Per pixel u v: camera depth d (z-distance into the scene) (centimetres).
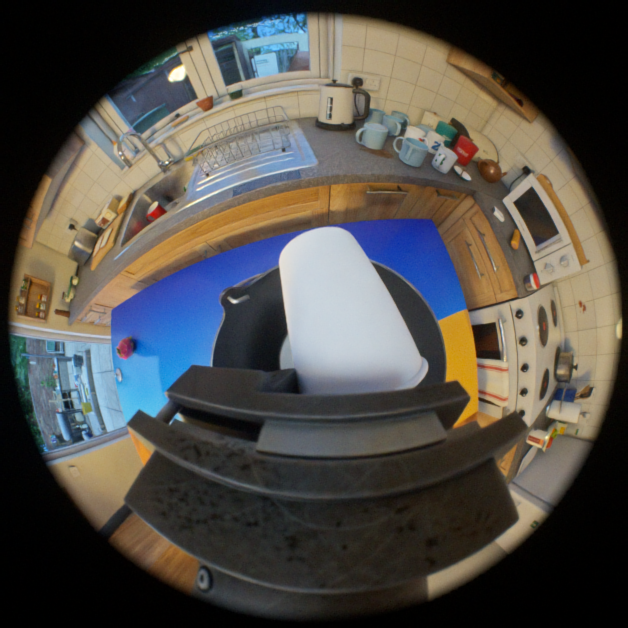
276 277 23.9
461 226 58.8
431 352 22.2
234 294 20.2
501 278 44.8
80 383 106.0
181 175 48.7
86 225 32.6
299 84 28.7
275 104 35.6
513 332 40.0
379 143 37.2
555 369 24.4
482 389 54.5
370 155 39.4
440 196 46.0
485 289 55.5
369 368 6.4
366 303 7.2
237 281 45.4
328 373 6.8
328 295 7.4
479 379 56.1
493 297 51.3
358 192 50.9
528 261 33.2
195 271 46.6
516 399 35.7
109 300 57.9
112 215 39.6
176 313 44.8
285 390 6.6
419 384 24.0
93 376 120.8
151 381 41.8
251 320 27.1
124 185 36.4
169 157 37.3
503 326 45.7
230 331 23.5
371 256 45.4
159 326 44.5
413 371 6.6
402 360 6.6
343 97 26.8
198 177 41.3
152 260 52.1
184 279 46.4
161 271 61.5
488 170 33.4
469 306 69.0
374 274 8.3
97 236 42.4
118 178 29.3
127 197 40.6
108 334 85.9
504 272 42.3
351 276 7.5
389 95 29.5
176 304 45.3
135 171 34.4
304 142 40.9
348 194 50.8
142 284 62.8
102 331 78.6
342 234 8.6
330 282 7.5
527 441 21.0
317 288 7.6
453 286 43.6
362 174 38.1
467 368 39.9
